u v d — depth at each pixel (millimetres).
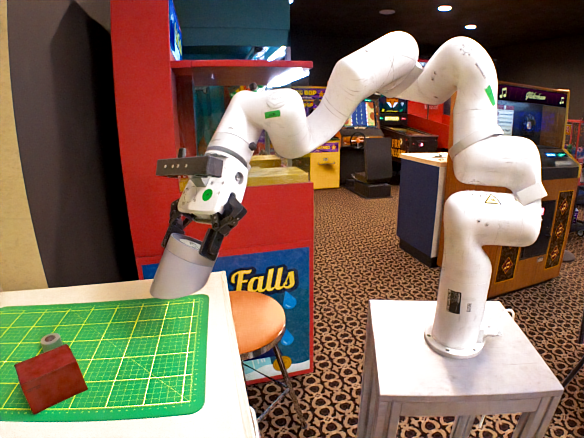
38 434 310
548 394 486
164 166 496
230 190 504
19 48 588
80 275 890
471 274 559
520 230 516
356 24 5142
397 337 668
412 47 573
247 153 552
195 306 604
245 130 549
